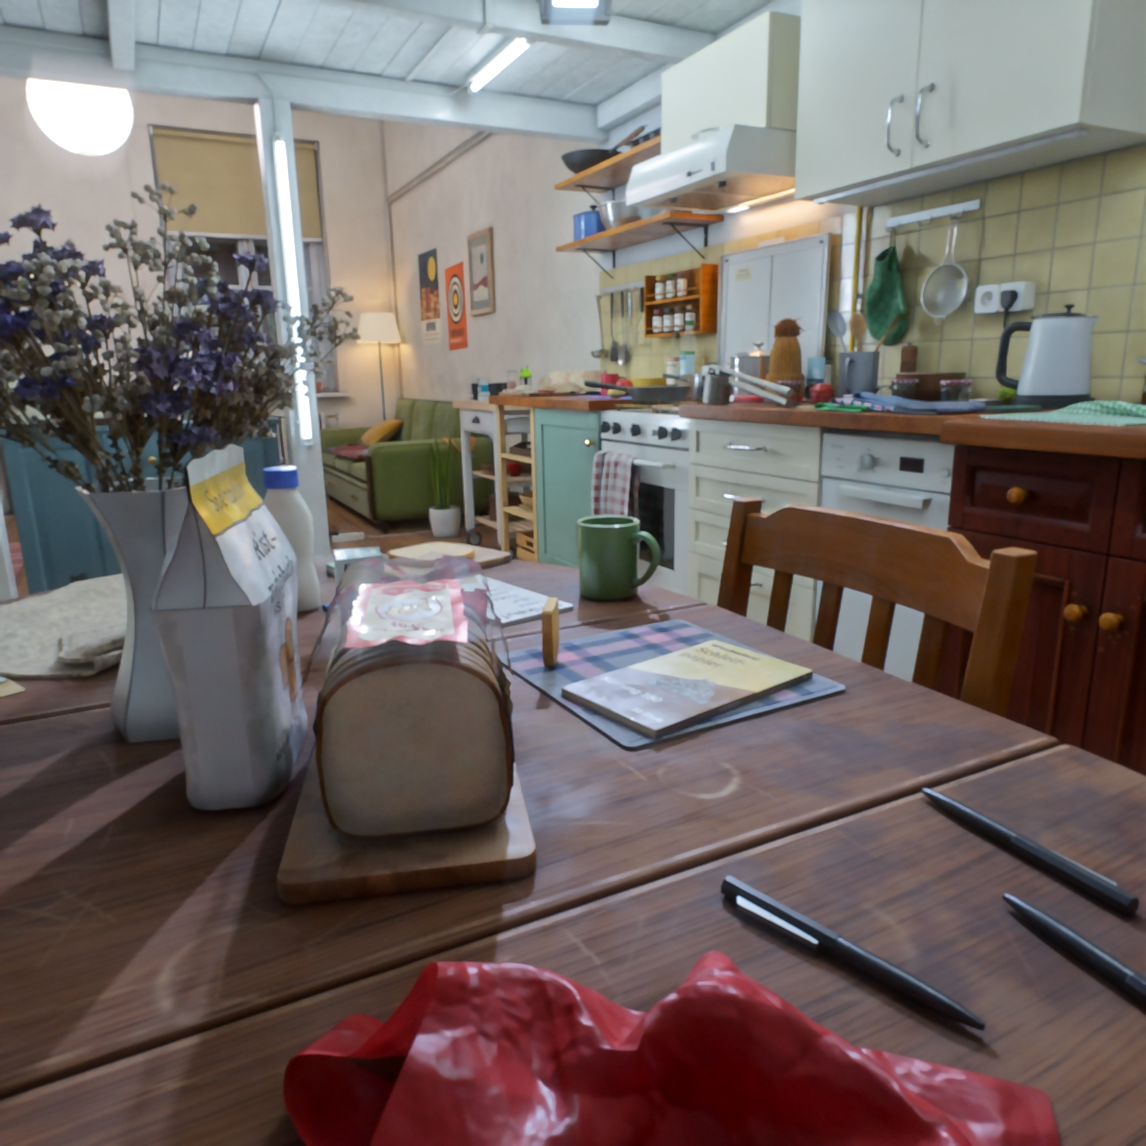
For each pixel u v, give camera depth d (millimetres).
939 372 2460
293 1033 367
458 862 469
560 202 4509
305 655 864
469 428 4776
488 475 4760
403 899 460
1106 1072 338
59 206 6284
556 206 4555
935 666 809
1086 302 2097
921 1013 371
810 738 648
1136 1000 376
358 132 7113
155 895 468
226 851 510
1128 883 460
